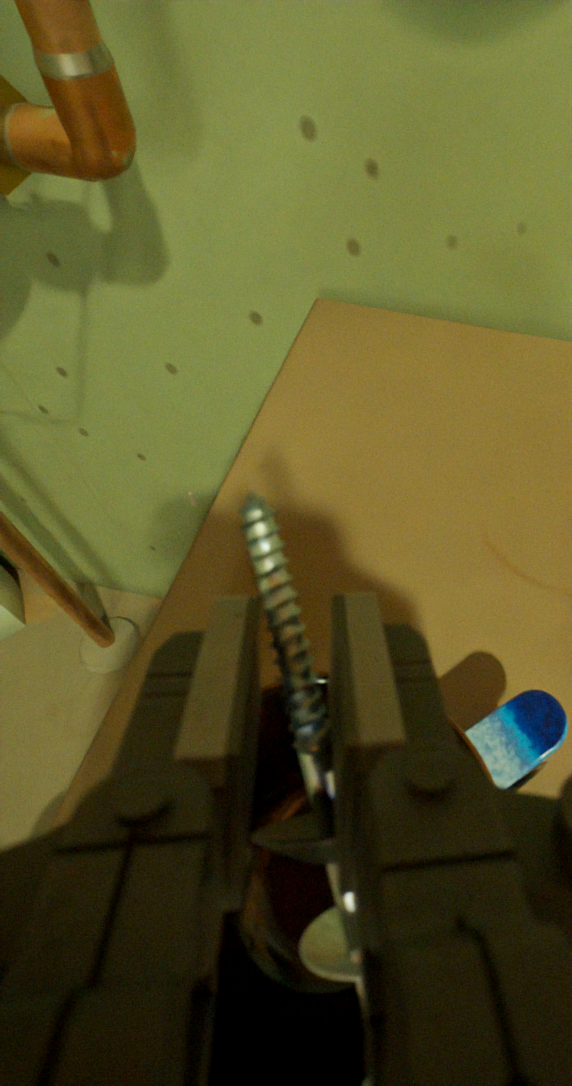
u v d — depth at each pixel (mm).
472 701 271
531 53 302
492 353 392
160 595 931
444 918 54
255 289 446
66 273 468
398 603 294
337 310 406
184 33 324
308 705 97
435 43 306
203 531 310
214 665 85
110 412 595
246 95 342
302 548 308
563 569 309
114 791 64
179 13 317
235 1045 176
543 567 309
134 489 700
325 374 374
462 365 384
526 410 367
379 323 402
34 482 732
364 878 69
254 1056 175
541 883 64
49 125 250
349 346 388
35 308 504
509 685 276
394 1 296
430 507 325
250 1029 187
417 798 66
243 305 460
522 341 399
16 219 438
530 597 300
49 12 214
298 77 330
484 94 320
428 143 344
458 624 290
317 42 315
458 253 393
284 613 98
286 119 348
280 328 471
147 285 462
